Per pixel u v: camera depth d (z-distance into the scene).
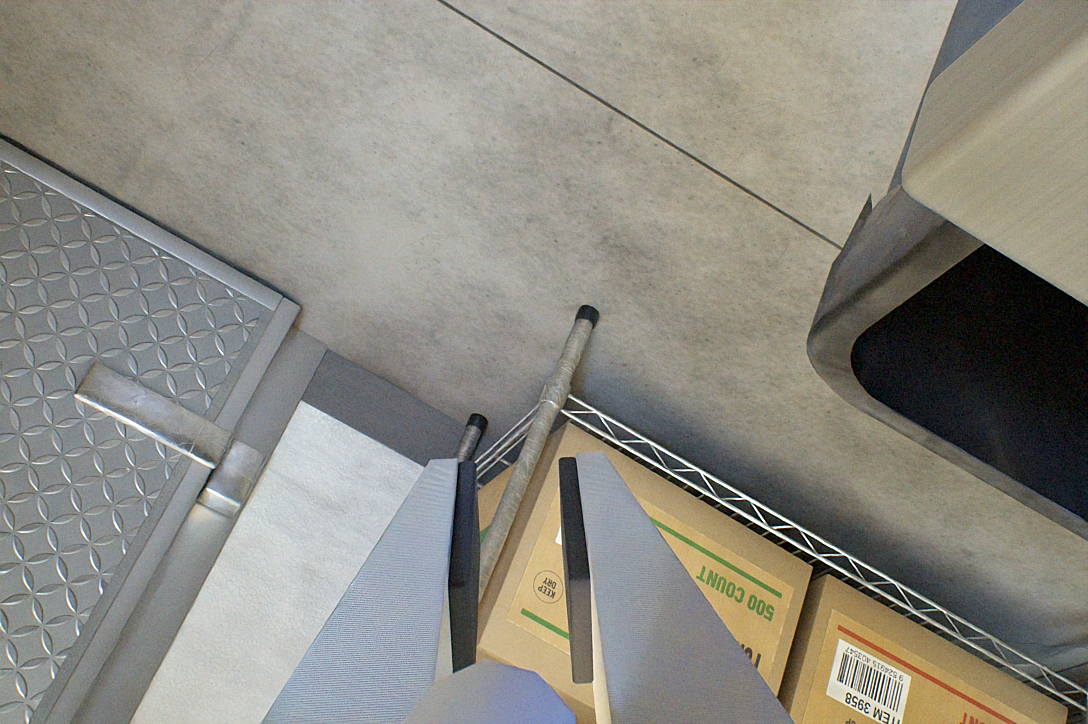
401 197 2.027
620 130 1.776
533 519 1.943
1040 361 0.822
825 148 1.687
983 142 0.359
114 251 2.220
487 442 2.468
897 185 0.778
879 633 2.105
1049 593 2.270
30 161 2.224
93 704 2.066
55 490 2.056
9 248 2.159
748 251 1.873
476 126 1.858
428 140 1.911
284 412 2.335
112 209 2.247
